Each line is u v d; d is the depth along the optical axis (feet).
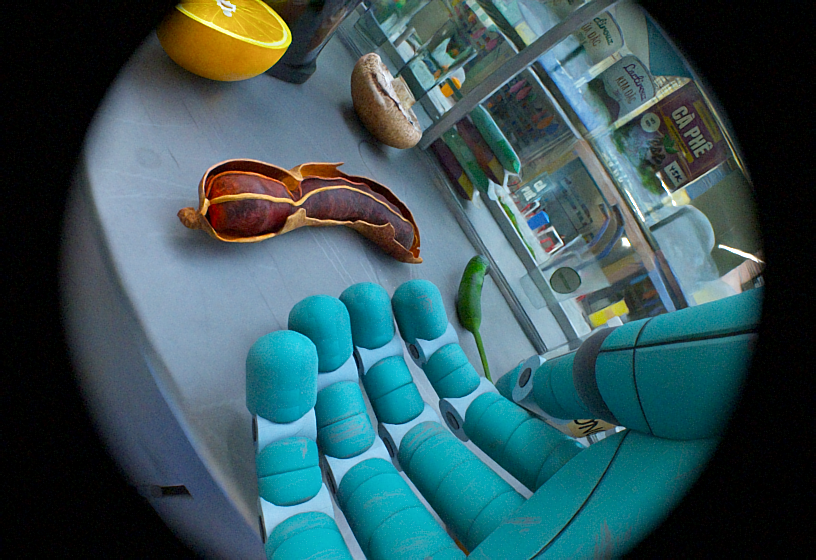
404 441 0.331
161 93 0.400
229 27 0.387
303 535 0.191
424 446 0.312
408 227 0.642
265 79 0.648
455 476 0.271
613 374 0.209
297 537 0.189
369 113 0.861
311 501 0.227
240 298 0.364
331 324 0.321
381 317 0.380
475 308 0.790
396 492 0.250
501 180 1.416
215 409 0.282
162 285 0.297
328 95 0.878
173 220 0.339
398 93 0.911
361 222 0.571
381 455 0.303
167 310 0.290
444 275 0.886
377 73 0.820
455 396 0.375
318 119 0.753
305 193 0.461
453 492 0.260
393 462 0.358
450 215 1.235
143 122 0.357
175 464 0.298
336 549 0.187
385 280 0.632
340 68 1.093
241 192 0.336
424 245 0.880
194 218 0.323
